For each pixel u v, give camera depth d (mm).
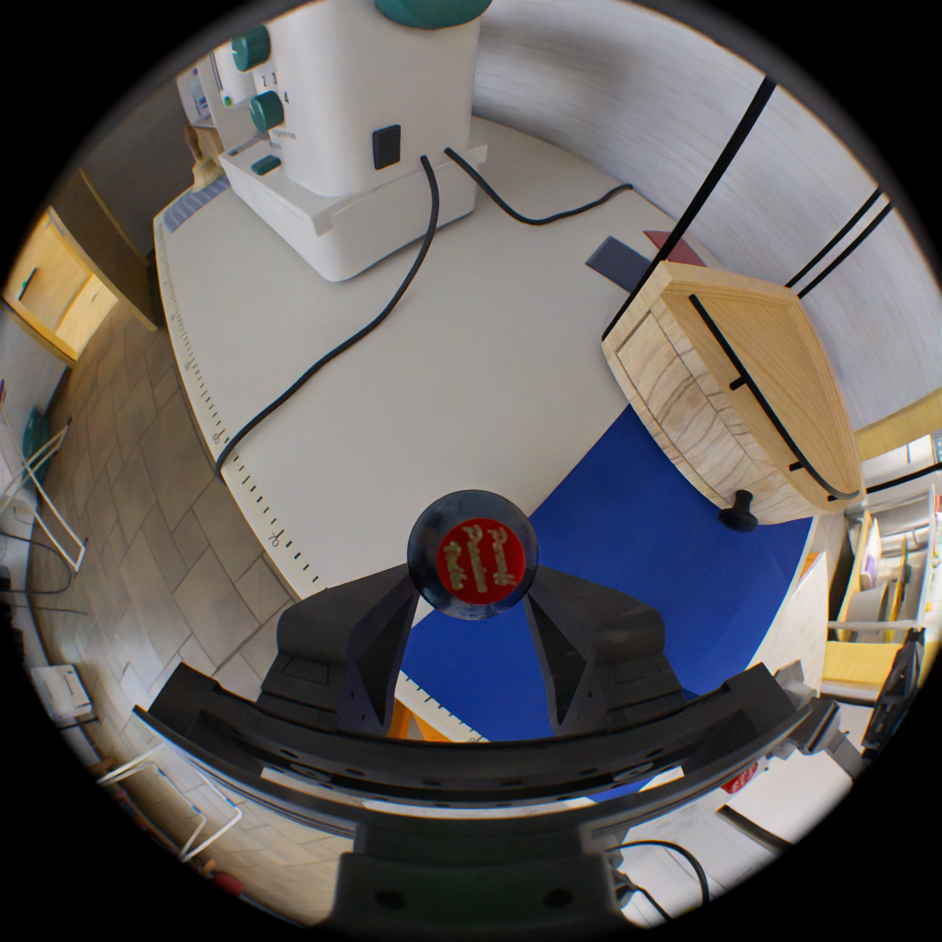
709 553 211
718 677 182
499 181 304
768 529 219
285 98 84
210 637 757
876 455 209
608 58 163
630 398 226
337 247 199
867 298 137
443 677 178
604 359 245
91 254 395
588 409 233
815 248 176
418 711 171
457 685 177
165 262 254
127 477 850
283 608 831
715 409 156
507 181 306
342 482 206
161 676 645
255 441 207
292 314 236
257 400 215
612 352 224
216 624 776
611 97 227
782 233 208
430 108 133
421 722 599
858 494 124
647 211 321
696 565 208
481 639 187
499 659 184
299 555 191
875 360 166
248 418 211
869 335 161
